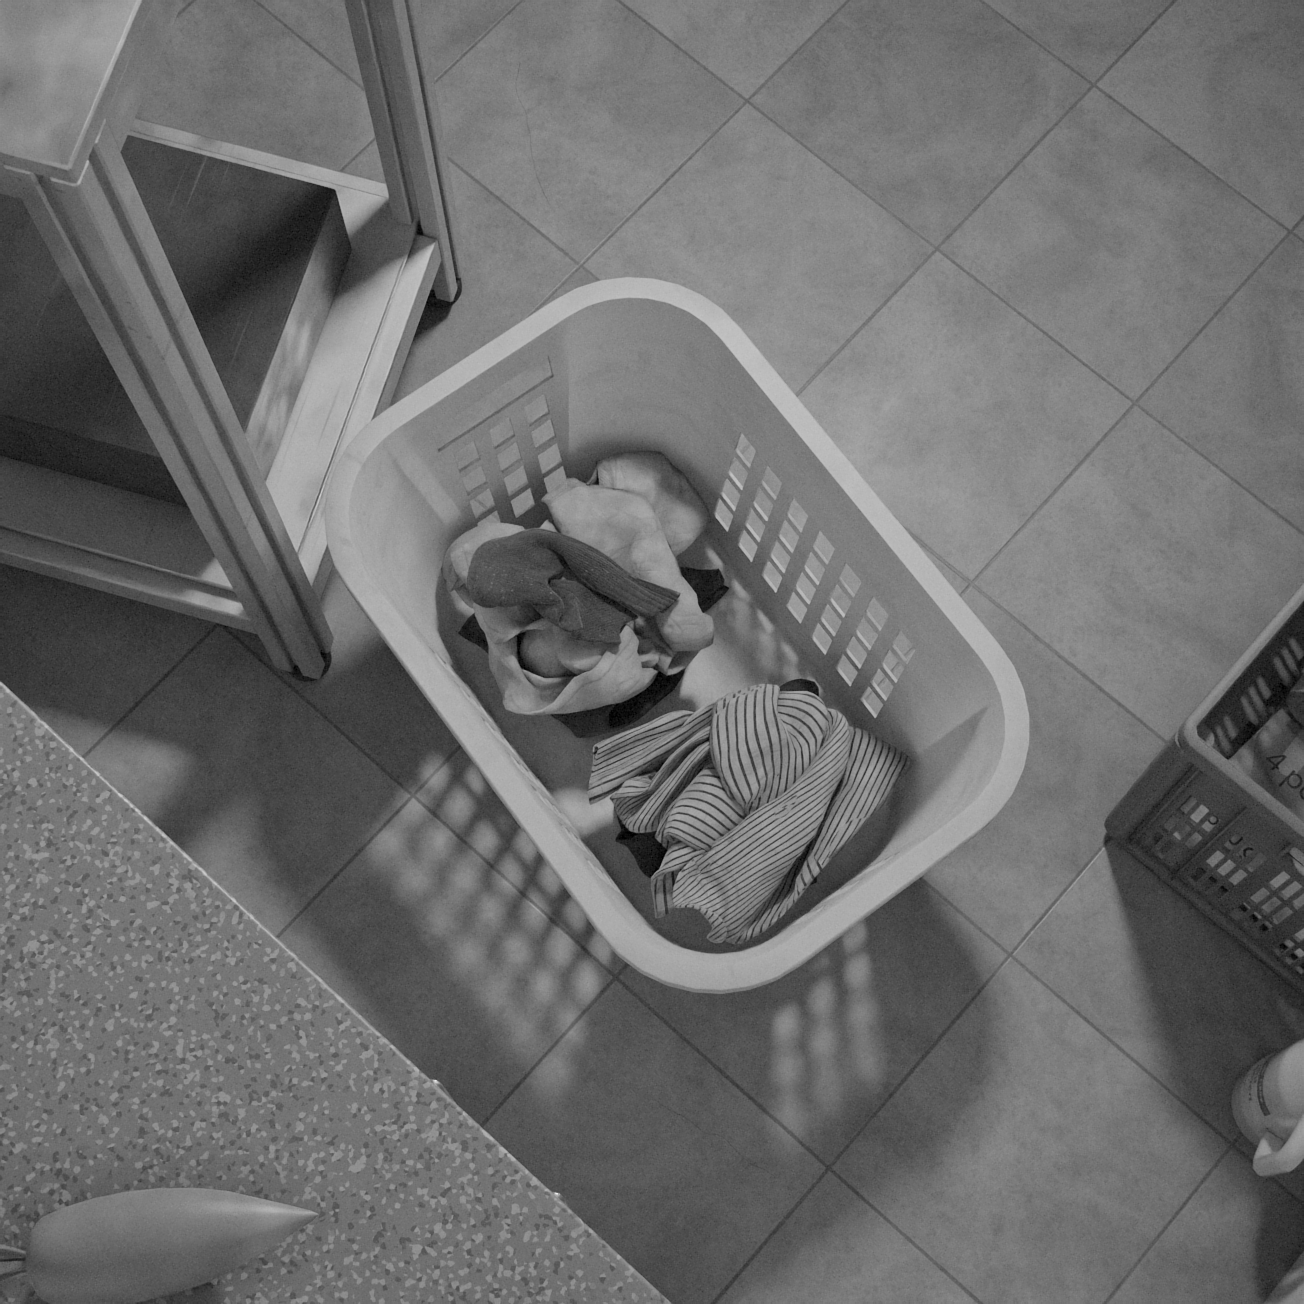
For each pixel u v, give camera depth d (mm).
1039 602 1928
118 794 946
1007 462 1968
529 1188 898
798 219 2039
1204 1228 1769
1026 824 1868
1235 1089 1789
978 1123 1793
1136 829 1814
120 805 944
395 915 1841
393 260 1857
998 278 2022
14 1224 892
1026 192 2049
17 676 1901
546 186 2047
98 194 1123
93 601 1922
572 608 1771
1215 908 1823
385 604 1648
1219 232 2038
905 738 1822
